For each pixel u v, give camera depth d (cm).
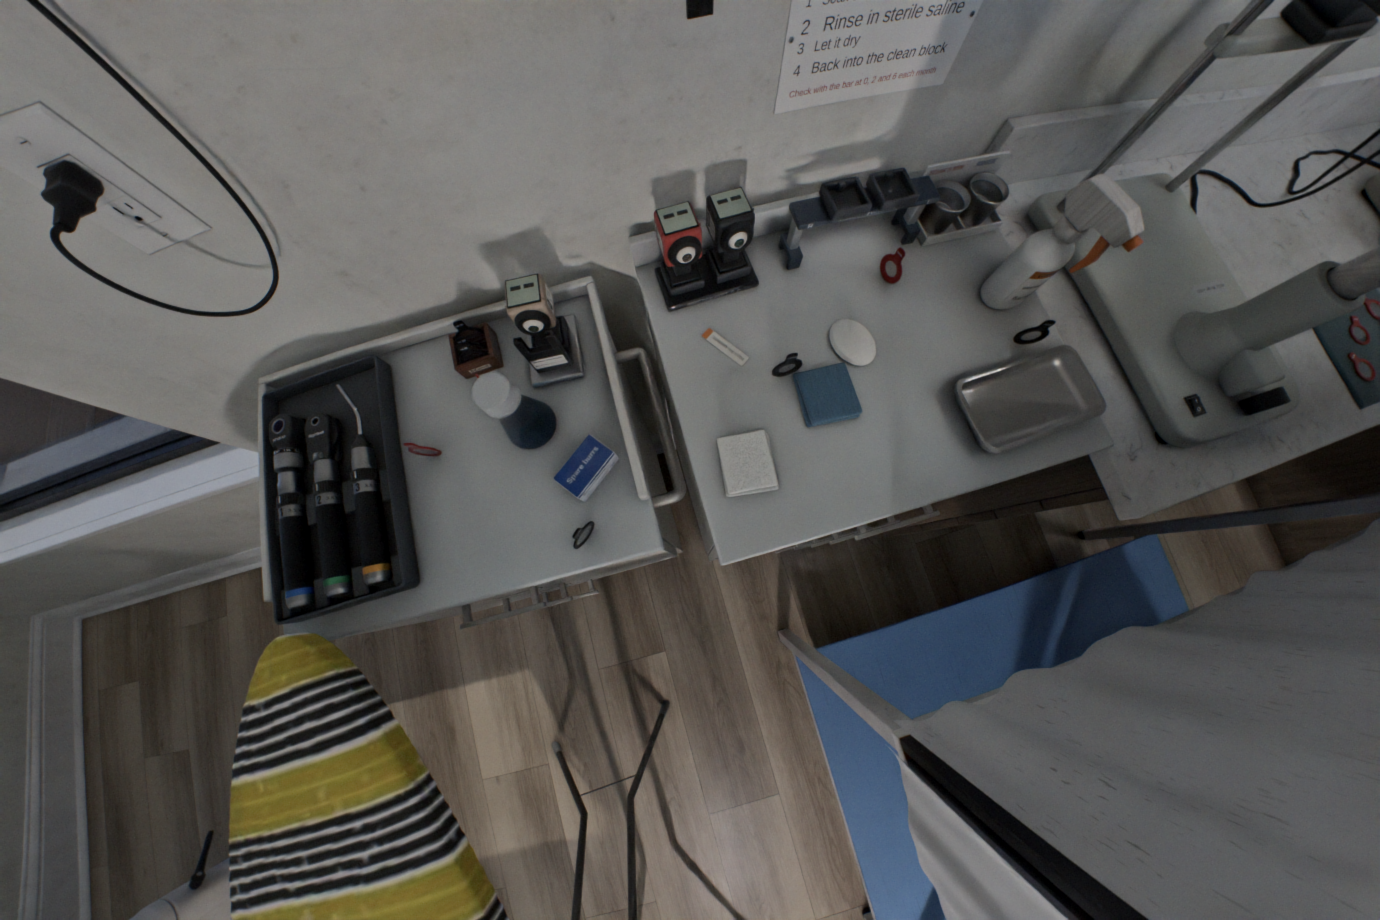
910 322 50.2
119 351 42.3
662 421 58.1
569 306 54.6
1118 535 115.0
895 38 35.9
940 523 90.1
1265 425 47.8
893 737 45.3
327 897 31.7
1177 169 57.4
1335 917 13.5
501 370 52.8
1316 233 54.4
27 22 19.4
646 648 125.6
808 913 107.9
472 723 121.9
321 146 31.7
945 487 45.5
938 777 36.0
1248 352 42.0
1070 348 46.6
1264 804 19.9
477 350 49.4
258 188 32.8
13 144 23.1
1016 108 46.5
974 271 51.6
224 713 123.4
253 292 42.2
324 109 29.3
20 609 110.1
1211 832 18.9
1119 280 49.2
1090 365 50.3
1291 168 57.4
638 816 115.1
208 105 26.1
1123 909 18.5
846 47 35.9
